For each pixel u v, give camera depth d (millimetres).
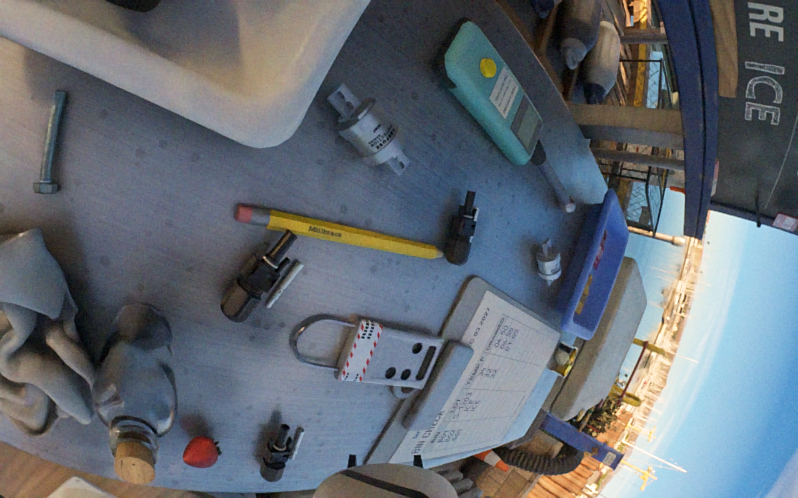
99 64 74
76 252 115
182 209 148
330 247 205
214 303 168
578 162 386
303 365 212
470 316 303
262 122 118
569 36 610
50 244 105
